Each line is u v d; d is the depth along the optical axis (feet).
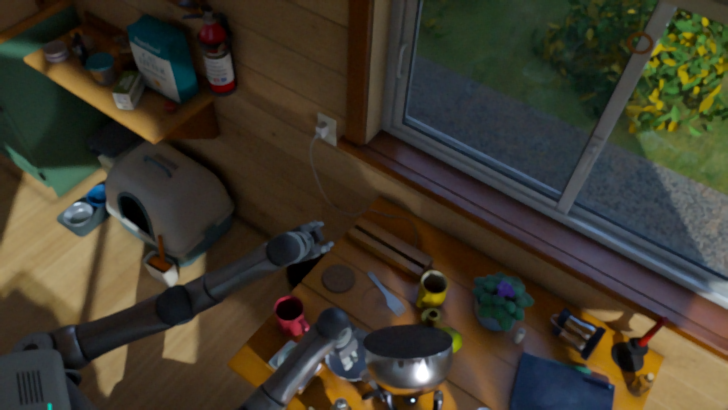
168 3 6.538
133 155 8.293
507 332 5.490
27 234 8.982
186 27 6.636
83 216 9.190
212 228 8.489
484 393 5.128
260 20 5.750
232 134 7.633
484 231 5.801
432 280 5.665
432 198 5.723
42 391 3.349
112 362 7.764
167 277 8.243
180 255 8.261
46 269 8.611
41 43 7.836
